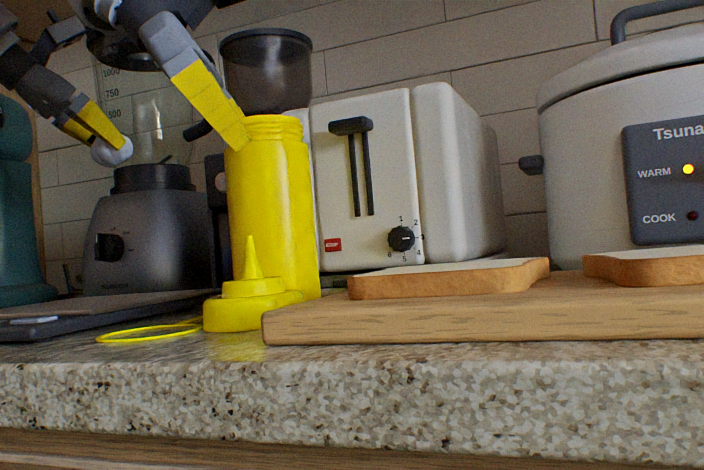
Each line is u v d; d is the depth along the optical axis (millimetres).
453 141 486
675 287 250
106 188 1141
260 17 1005
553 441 205
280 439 248
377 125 506
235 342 322
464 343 258
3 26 644
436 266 368
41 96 673
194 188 845
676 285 256
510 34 843
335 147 522
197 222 809
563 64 816
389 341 272
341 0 947
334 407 238
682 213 430
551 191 546
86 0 484
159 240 752
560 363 206
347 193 517
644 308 230
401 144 498
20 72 672
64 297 1134
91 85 1156
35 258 948
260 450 298
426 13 891
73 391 293
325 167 526
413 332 266
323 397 240
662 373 192
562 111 514
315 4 964
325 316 283
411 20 901
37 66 674
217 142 1040
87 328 428
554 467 243
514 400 210
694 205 427
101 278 771
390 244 489
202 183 1053
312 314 286
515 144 841
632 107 459
